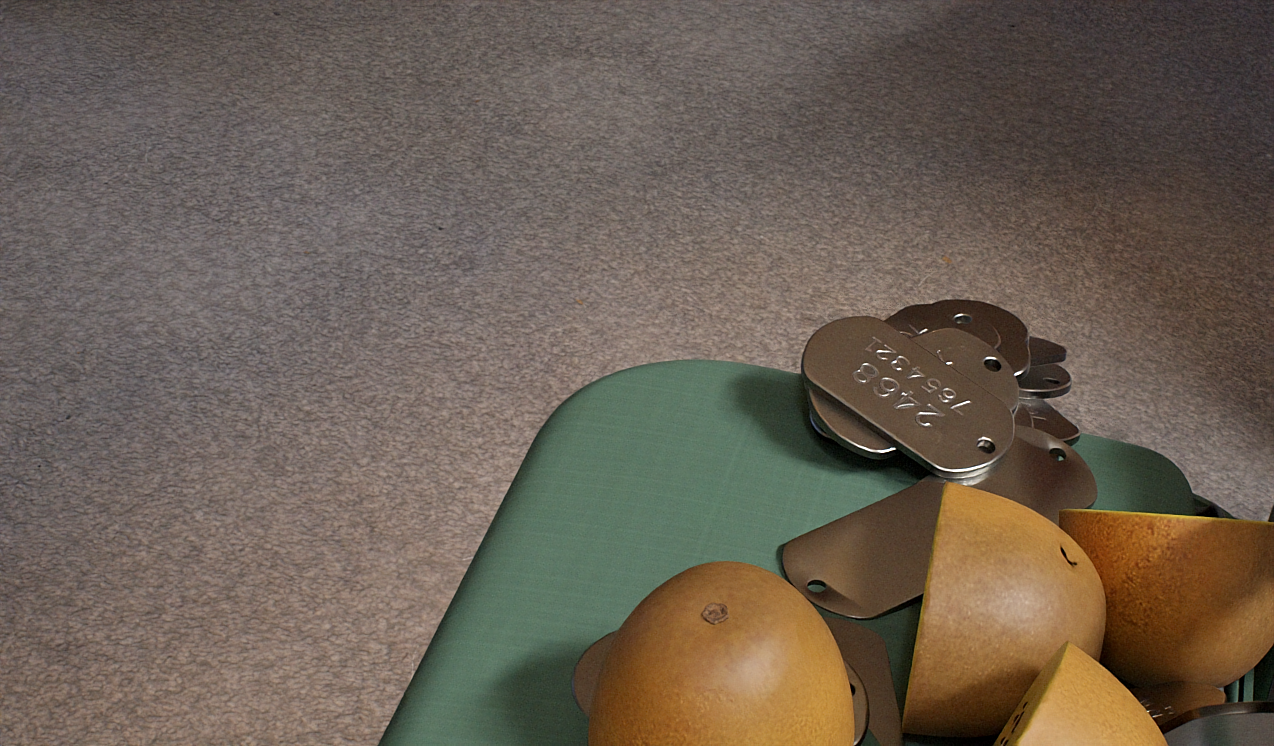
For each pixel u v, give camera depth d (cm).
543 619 50.4
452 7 198.7
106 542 134.8
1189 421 156.8
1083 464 55.6
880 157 183.7
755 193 176.8
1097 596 46.7
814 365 56.1
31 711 122.5
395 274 162.2
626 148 180.7
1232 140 192.8
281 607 131.7
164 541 135.5
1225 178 186.9
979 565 45.7
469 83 187.2
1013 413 56.8
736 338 159.7
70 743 120.8
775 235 171.9
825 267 168.8
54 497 137.8
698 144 182.4
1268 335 167.2
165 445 143.2
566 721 47.6
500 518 54.0
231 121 178.2
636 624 44.9
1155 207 181.6
